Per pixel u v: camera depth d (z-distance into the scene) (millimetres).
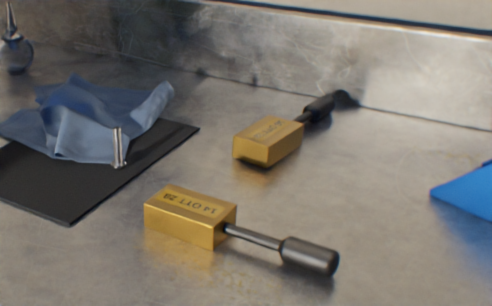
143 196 642
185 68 925
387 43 743
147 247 568
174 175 674
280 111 794
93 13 986
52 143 727
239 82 882
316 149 705
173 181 664
